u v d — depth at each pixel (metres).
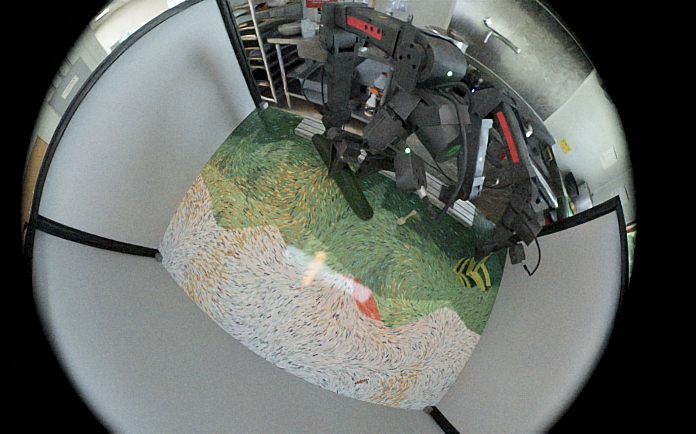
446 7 0.416
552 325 0.136
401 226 0.547
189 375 0.190
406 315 0.470
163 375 0.137
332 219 0.553
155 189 0.422
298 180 0.588
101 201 0.211
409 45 0.107
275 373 0.381
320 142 0.284
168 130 0.370
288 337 0.453
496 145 0.714
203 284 0.489
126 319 0.166
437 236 0.538
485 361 0.315
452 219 0.554
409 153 0.192
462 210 0.532
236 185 0.585
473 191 0.404
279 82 1.934
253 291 0.491
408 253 0.524
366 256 0.523
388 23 0.114
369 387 0.398
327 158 0.293
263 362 0.406
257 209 0.561
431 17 0.576
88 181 0.147
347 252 0.526
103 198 0.217
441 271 0.505
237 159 0.616
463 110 0.132
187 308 0.408
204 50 0.292
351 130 1.668
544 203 0.634
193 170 0.566
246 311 0.472
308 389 0.367
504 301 0.407
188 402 0.122
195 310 0.432
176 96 0.325
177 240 0.527
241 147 0.631
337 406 0.321
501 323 0.361
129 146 0.256
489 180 0.957
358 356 0.436
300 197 0.572
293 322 0.468
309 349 0.443
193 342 0.297
